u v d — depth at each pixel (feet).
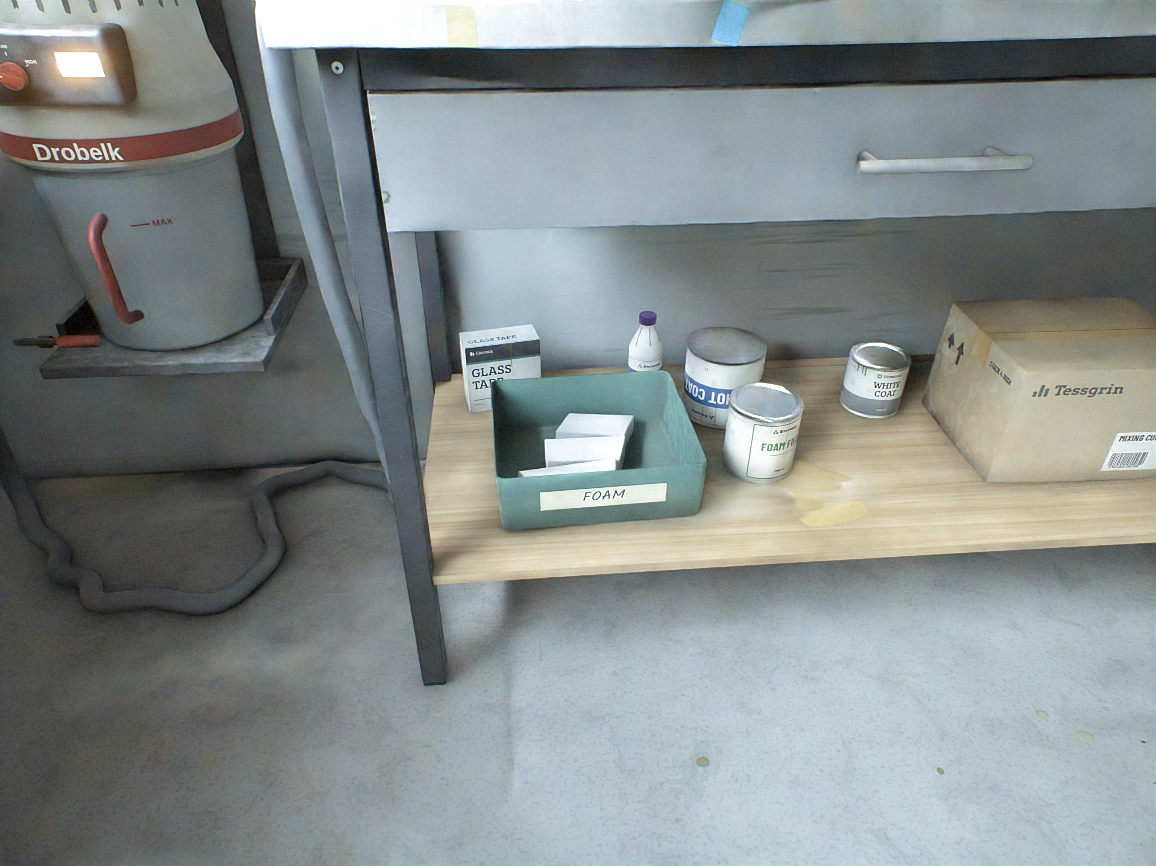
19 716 3.715
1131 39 2.482
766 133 2.515
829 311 5.054
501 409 4.333
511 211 2.578
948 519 3.809
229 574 4.473
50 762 3.520
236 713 3.719
